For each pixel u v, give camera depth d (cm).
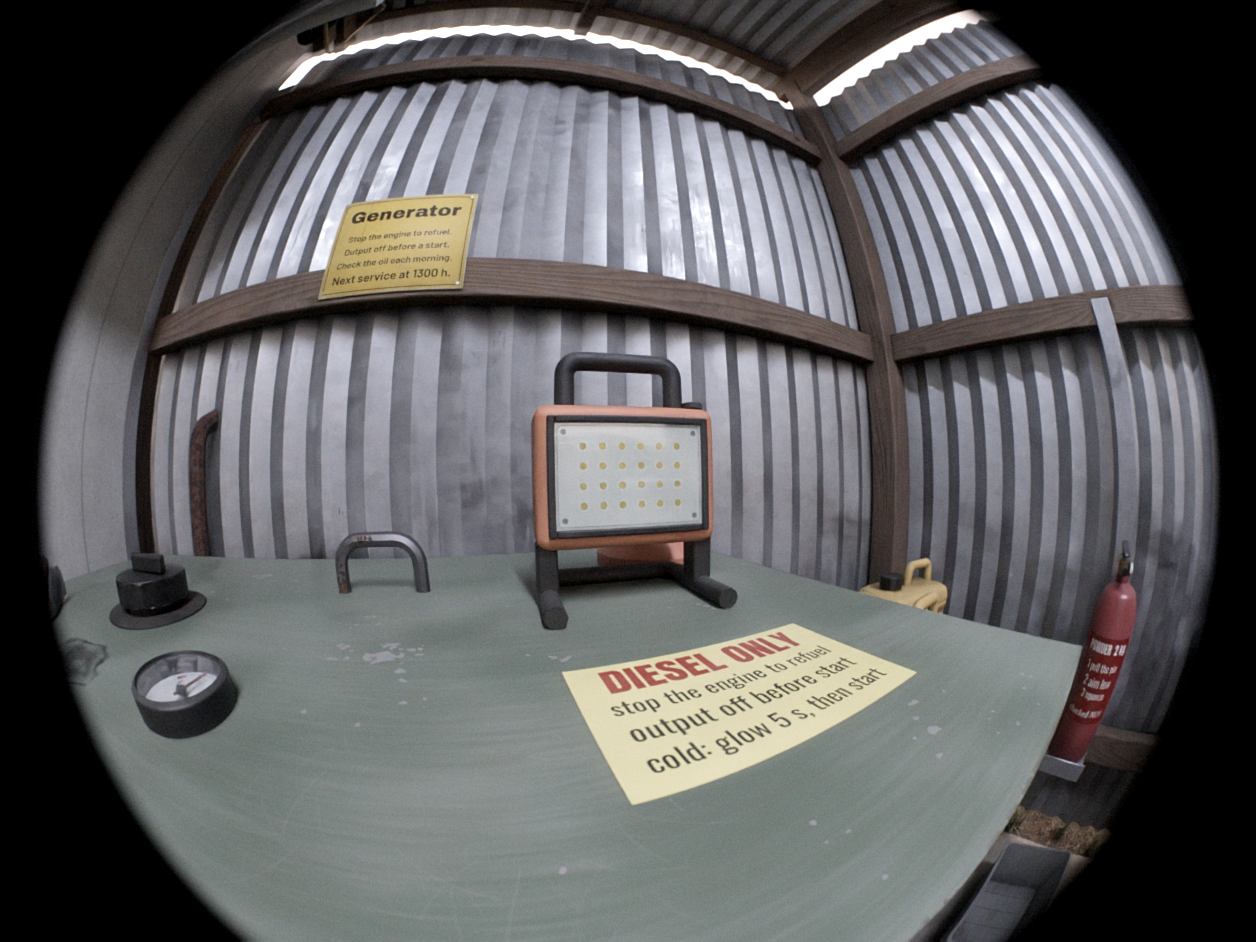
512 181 55.9
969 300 57.6
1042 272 36.1
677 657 20.4
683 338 67.6
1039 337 41.3
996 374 55.7
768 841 7.3
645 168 64.2
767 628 23.8
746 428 73.6
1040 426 46.0
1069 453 39.4
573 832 8.2
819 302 80.1
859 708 13.1
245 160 29.4
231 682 9.8
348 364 49.4
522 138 55.4
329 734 10.4
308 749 9.0
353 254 43.0
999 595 56.2
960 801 5.9
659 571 37.6
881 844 5.8
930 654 16.1
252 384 41.6
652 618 27.0
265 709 10.1
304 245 43.3
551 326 59.7
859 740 11.0
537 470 27.9
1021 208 34.1
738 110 67.9
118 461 20.8
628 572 36.9
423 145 47.8
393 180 48.1
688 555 33.2
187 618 14.8
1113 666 17.3
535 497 28.2
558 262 55.1
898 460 79.0
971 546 65.2
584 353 30.3
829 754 10.7
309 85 27.6
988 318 51.2
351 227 42.1
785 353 75.7
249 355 41.5
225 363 38.8
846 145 71.0
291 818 5.3
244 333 40.3
